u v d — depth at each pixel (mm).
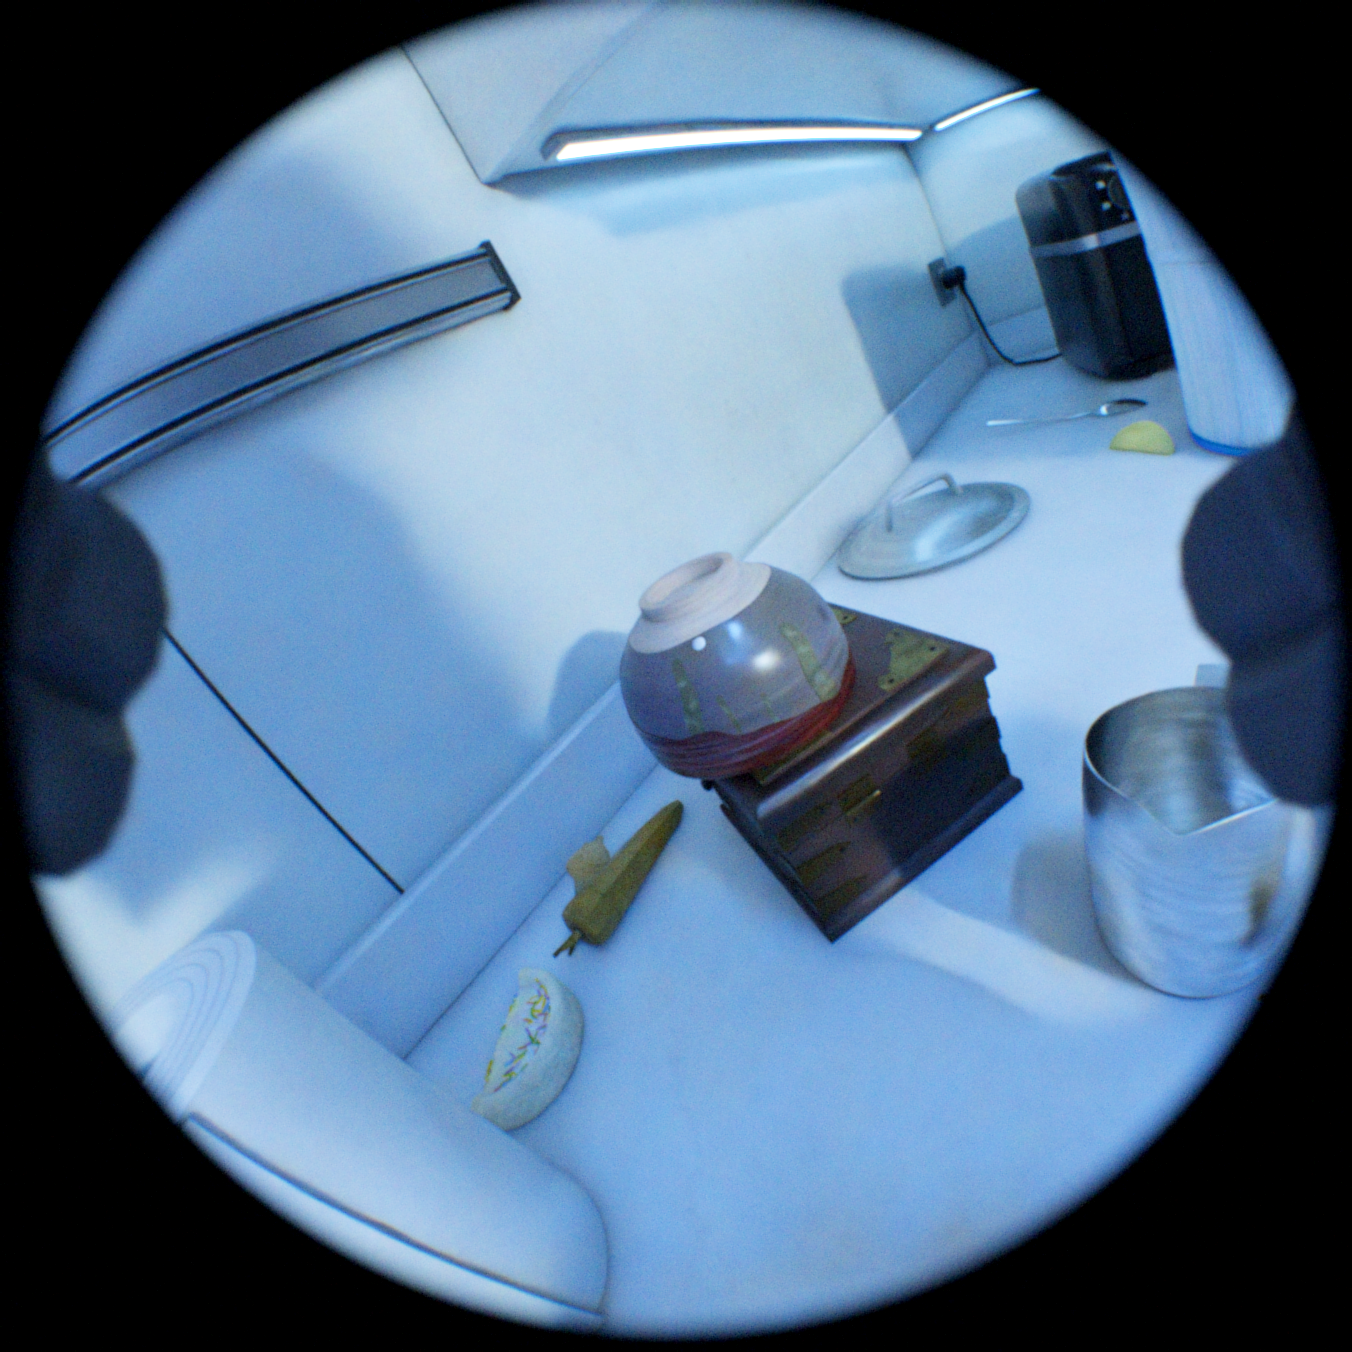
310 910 336
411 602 386
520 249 443
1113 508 496
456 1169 172
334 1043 163
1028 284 1032
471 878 393
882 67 525
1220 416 451
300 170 327
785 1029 266
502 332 433
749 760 267
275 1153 125
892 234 913
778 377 671
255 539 322
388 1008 350
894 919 287
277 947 322
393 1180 150
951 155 962
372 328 353
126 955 266
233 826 311
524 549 444
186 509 297
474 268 400
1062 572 457
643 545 525
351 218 354
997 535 541
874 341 840
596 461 492
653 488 535
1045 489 590
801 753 266
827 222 769
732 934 327
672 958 332
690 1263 196
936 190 1018
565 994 324
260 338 307
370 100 353
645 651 279
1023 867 275
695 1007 298
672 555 549
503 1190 184
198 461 301
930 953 263
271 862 323
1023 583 472
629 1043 297
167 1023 159
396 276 360
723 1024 283
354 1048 170
